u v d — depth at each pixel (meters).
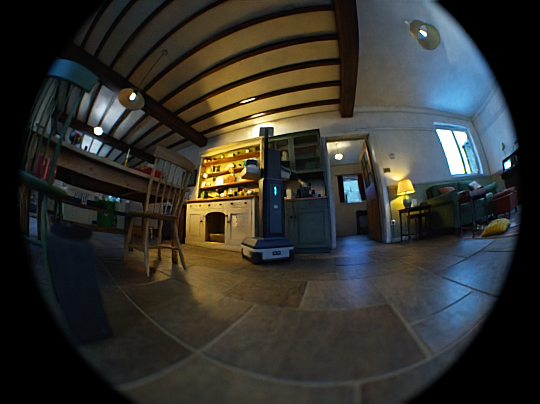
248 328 0.413
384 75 1.657
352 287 0.709
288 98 2.587
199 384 0.122
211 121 3.164
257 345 0.317
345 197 5.287
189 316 0.432
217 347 0.285
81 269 0.142
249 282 0.940
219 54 1.583
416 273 0.596
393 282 0.610
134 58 1.123
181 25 0.914
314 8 0.840
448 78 0.903
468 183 1.200
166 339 0.253
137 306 0.369
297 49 1.555
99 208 0.932
